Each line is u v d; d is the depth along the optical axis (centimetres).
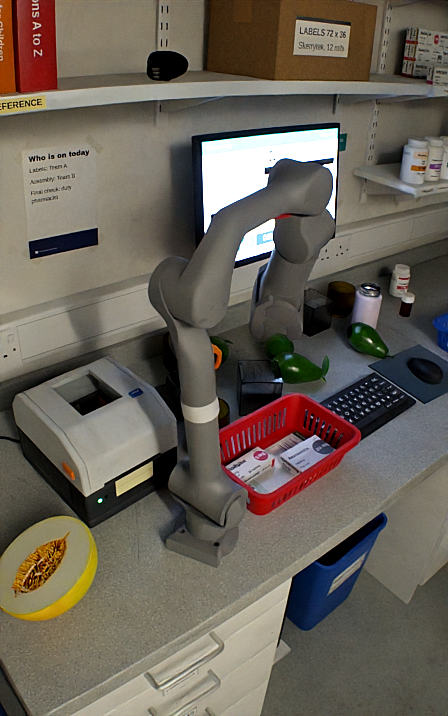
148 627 75.0
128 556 85.5
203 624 76.5
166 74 83.9
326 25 96.3
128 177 110.5
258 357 136.5
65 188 102.7
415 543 168.6
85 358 121.8
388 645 166.3
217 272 59.6
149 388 94.9
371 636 169.2
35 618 69.1
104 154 104.7
